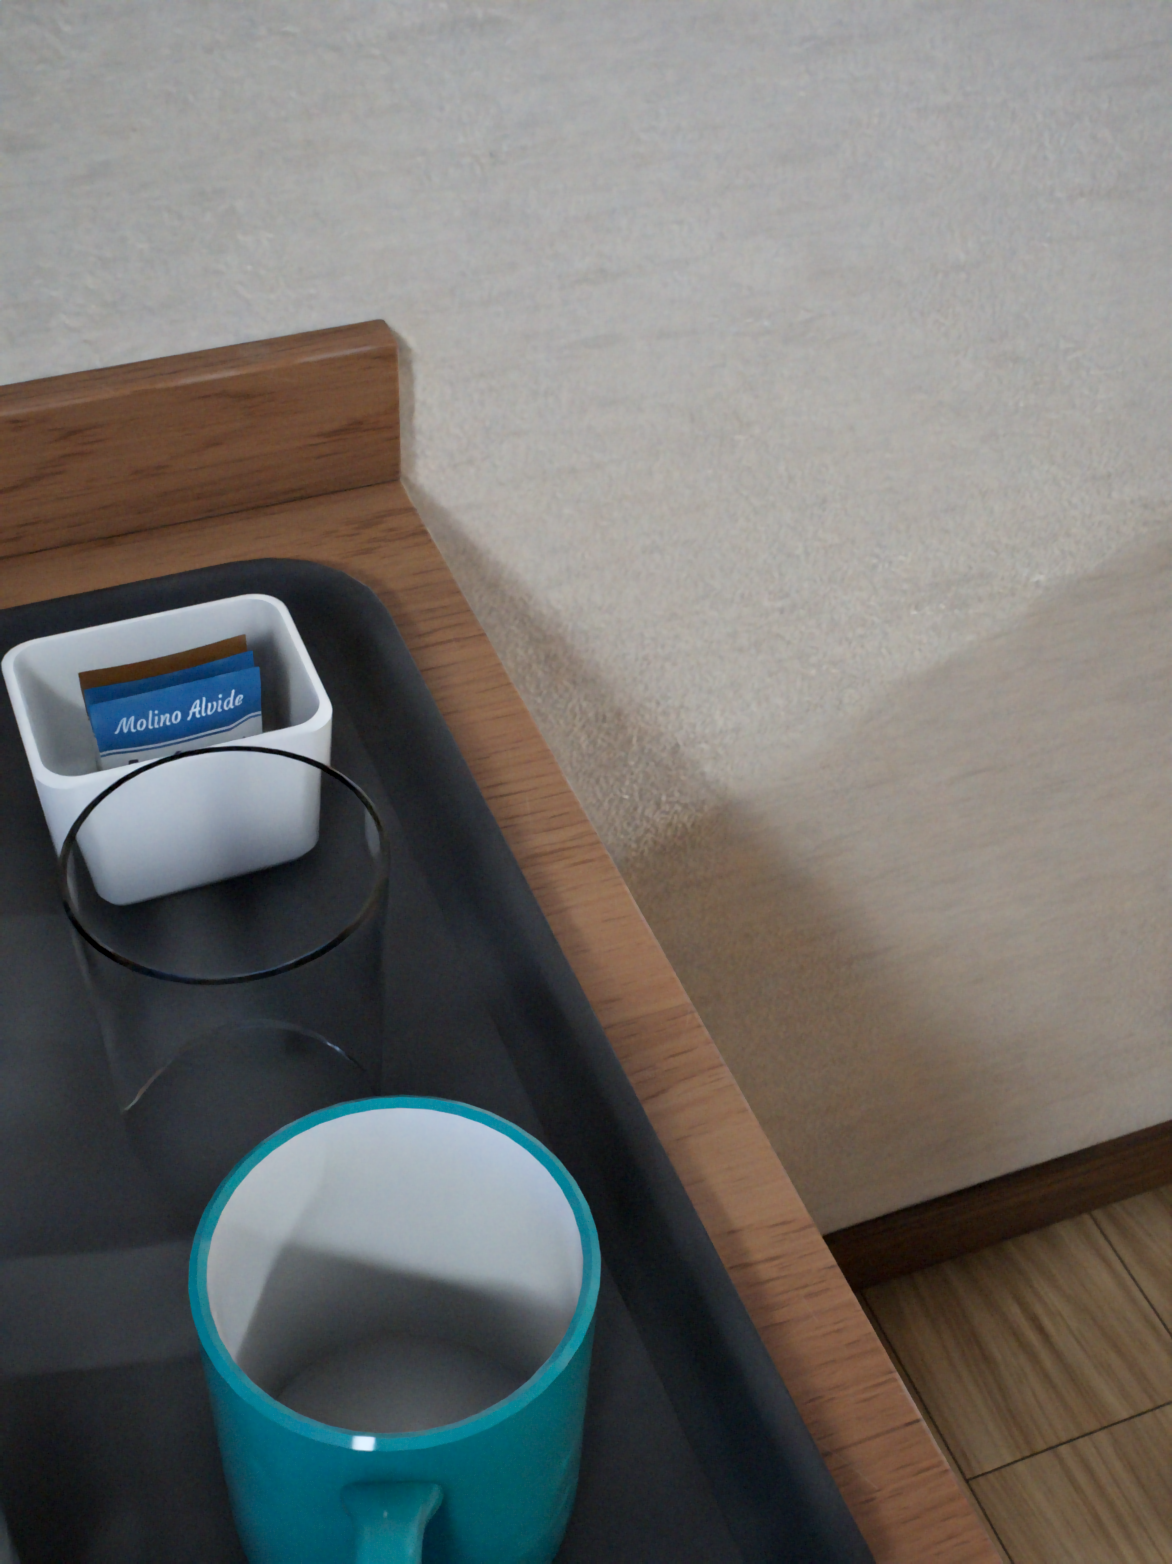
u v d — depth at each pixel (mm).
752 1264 532
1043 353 877
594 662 900
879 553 922
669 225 760
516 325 764
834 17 727
